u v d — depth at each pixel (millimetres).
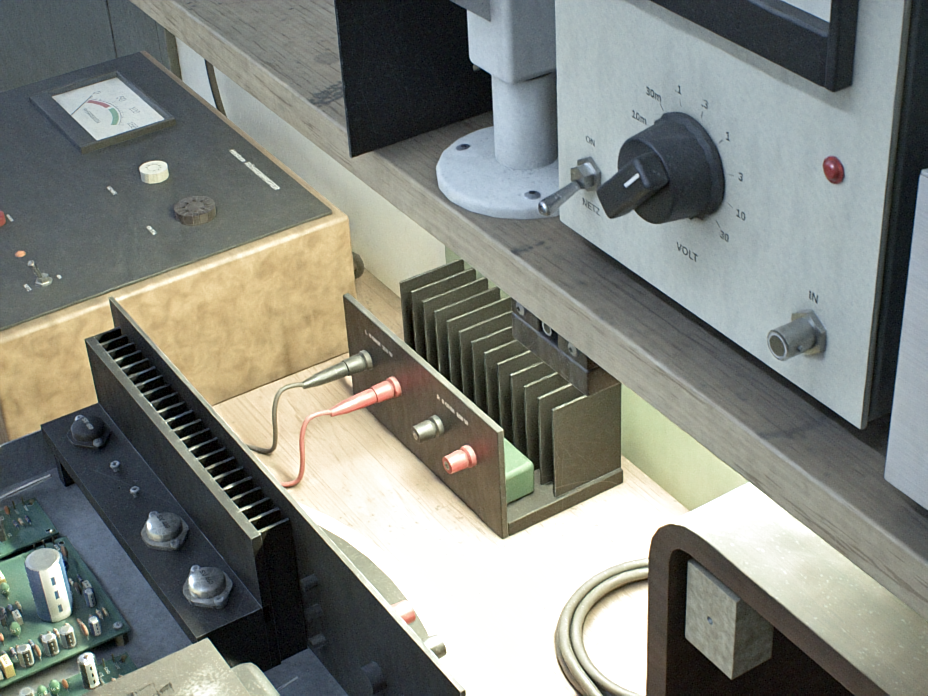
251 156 1393
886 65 420
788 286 488
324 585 889
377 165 667
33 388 1223
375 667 858
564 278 581
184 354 1284
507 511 1107
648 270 550
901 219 447
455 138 671
